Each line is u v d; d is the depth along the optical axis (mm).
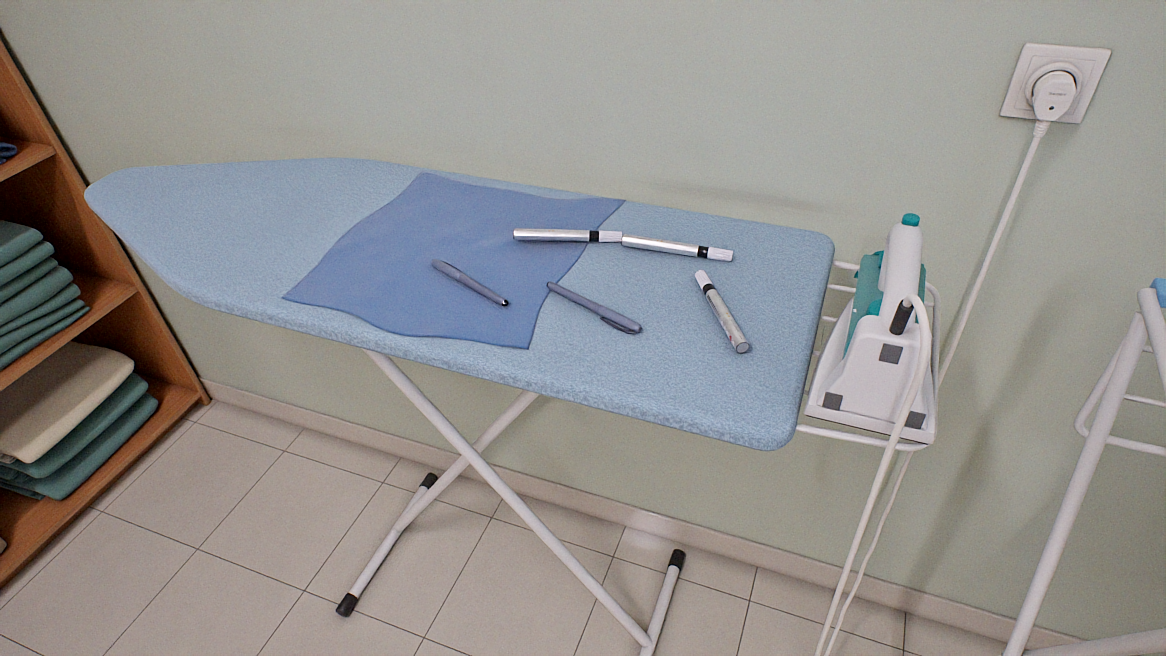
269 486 1736
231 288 878
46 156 1434
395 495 1699
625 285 849
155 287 1711
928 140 841
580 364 749
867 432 1170
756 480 1351
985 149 824
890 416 651
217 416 1921
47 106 1416
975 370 1019
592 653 1394
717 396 706
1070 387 980
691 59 883
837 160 897
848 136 872
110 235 1591
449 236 943
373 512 1665
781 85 863
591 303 807
